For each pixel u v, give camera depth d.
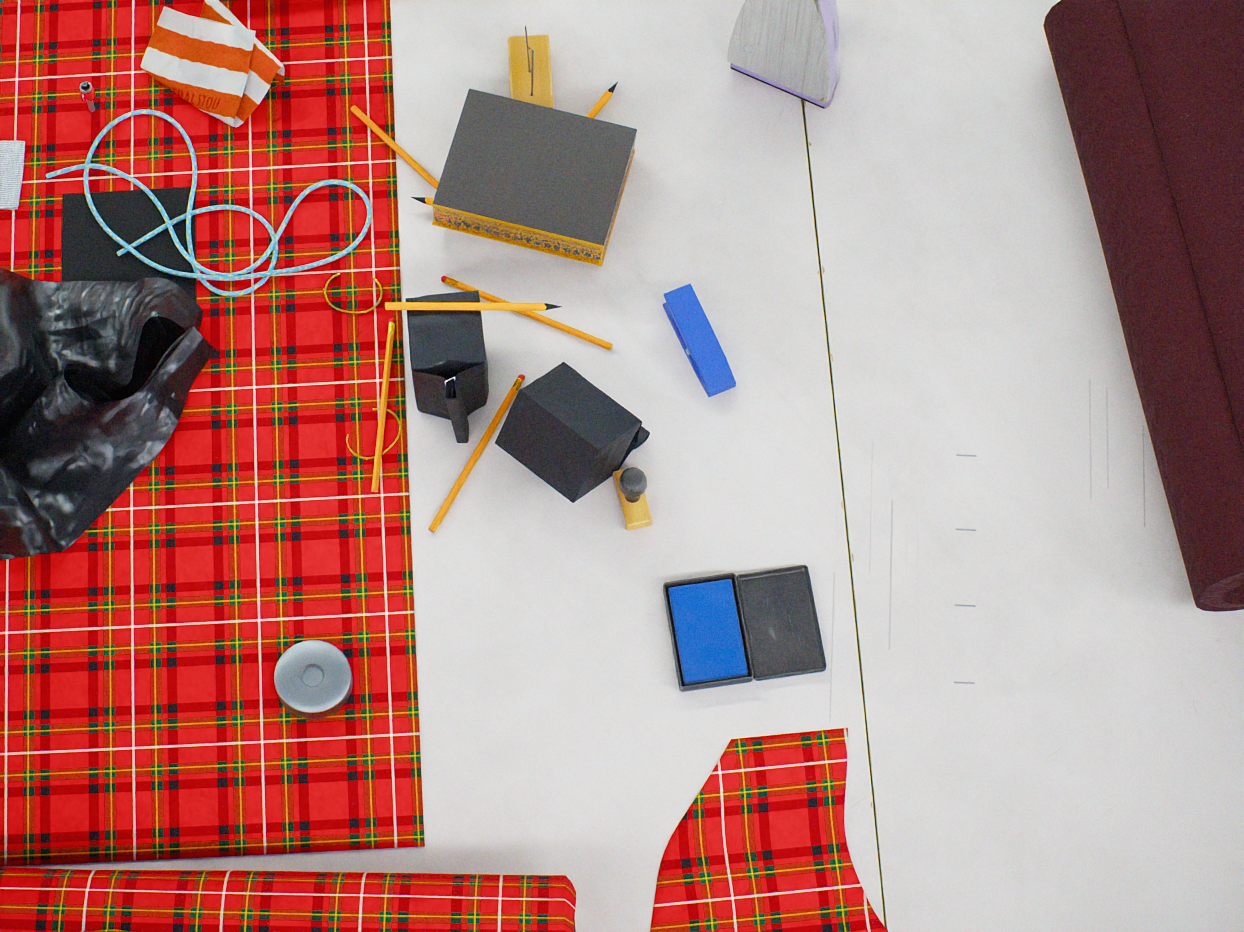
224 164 3.212
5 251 3.170
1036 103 3.244
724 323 3.135
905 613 3.002
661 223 3.184
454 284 3.147
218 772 2.932
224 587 3.013
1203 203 3.048
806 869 2.891
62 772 2.931
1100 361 3.116
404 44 3.275
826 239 3.176
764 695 2.966
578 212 3.125
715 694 2.967
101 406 3.032
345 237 3.176
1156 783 2.926
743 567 3.023
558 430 2.983
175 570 3.020
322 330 3.131
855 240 3.175
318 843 2.902
